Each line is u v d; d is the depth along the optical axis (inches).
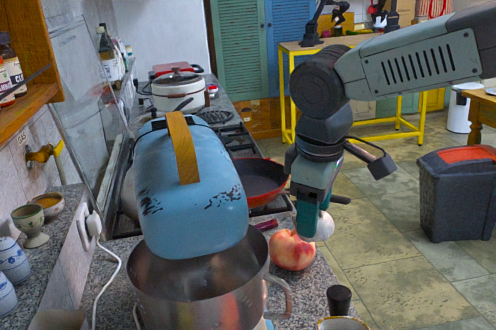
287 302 22.08
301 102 19.57
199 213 18.86
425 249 92.26
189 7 103.54
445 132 155.83
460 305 76.37
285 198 44.88
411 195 114.61
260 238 25.10
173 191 19.48
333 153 20.79
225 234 19.51
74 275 31.43
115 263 36.27
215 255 28.06
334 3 137.01
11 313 22.20
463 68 14.88
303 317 28.81
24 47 29.60
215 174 20.65
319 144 20.95
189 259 27.93
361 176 127.63
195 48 107.59
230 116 73.63
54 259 26.76
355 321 23.07
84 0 65.76
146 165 22.25
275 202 47.04
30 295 23.43
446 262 87.68
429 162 91.38
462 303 76.79
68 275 30.04
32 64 30.12
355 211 109.19
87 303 31.84
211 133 26.04
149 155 23.17
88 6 68.43
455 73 15.13
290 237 32.58
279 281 21.80
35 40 29.56
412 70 16.00
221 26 144.59
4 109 24.16
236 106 156.03
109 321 29.91
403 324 73.33
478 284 80.96
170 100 73.12
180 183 19.81
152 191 19.84
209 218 18.99
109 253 36.74
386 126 166.70
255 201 41.62
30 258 26.79
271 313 23.16
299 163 21.27
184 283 27.70
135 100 89.96
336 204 113.27
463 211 90.63
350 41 133.33
